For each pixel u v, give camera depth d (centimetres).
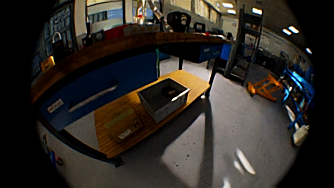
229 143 63.6
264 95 114.9
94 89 18.6
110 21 141.8
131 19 170.7
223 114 95.6
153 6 68.3
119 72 22.9
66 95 11.3
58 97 8.8
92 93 18.5
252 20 91.2
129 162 49.8
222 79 170.3
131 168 45.6
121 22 164.9
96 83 18.5
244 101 112.8
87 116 79.3
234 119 87.4
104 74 19.5
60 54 13.8
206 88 105.4
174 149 64.6
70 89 12.2
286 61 188.1
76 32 82.2
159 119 65.6
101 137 46.7
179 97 68.8
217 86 147.4
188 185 36.2
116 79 23.1
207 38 42.8
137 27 27.7
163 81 88.2
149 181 38.5
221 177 37.0
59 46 13.4
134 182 35.1
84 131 60.4
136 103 82.0
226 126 81.0
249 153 47.2
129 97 88.6
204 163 51.7
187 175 44.1
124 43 17.5
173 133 78.3
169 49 69.8
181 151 63.0
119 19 155.7
